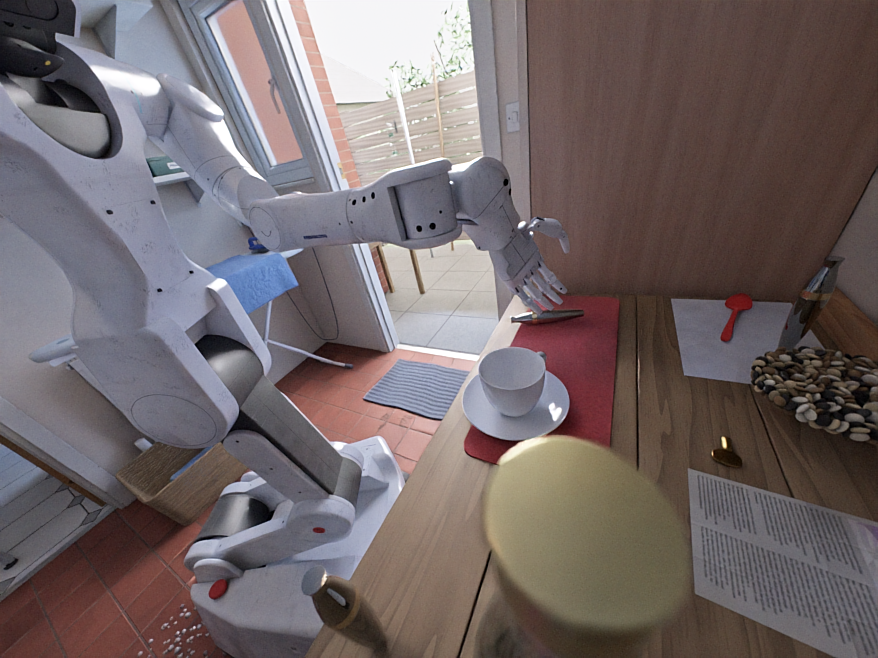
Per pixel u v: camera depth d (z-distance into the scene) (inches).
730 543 10.94
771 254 20.96
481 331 86.57
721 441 13.78
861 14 14.63
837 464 12.32
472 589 11.33
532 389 15.07
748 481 12.45
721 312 21.35
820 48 15.63
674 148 20.12
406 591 11.68
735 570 10.33
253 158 70.52
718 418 14.94
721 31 16.68
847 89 15.96
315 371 86.64
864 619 8.94
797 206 19.13
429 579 11.85
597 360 19.76
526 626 2.23
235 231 72.20
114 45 50.28
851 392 11.37
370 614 9.28
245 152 69.67
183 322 19.01
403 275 136.32
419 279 112.06
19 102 12.77
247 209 21.06
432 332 91.41
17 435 48.16
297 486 26.94
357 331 88.67
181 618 42.41
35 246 47.60
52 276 49.37
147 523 56.20
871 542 10.25
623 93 19.72
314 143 59.09
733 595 9.86
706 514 11.79
